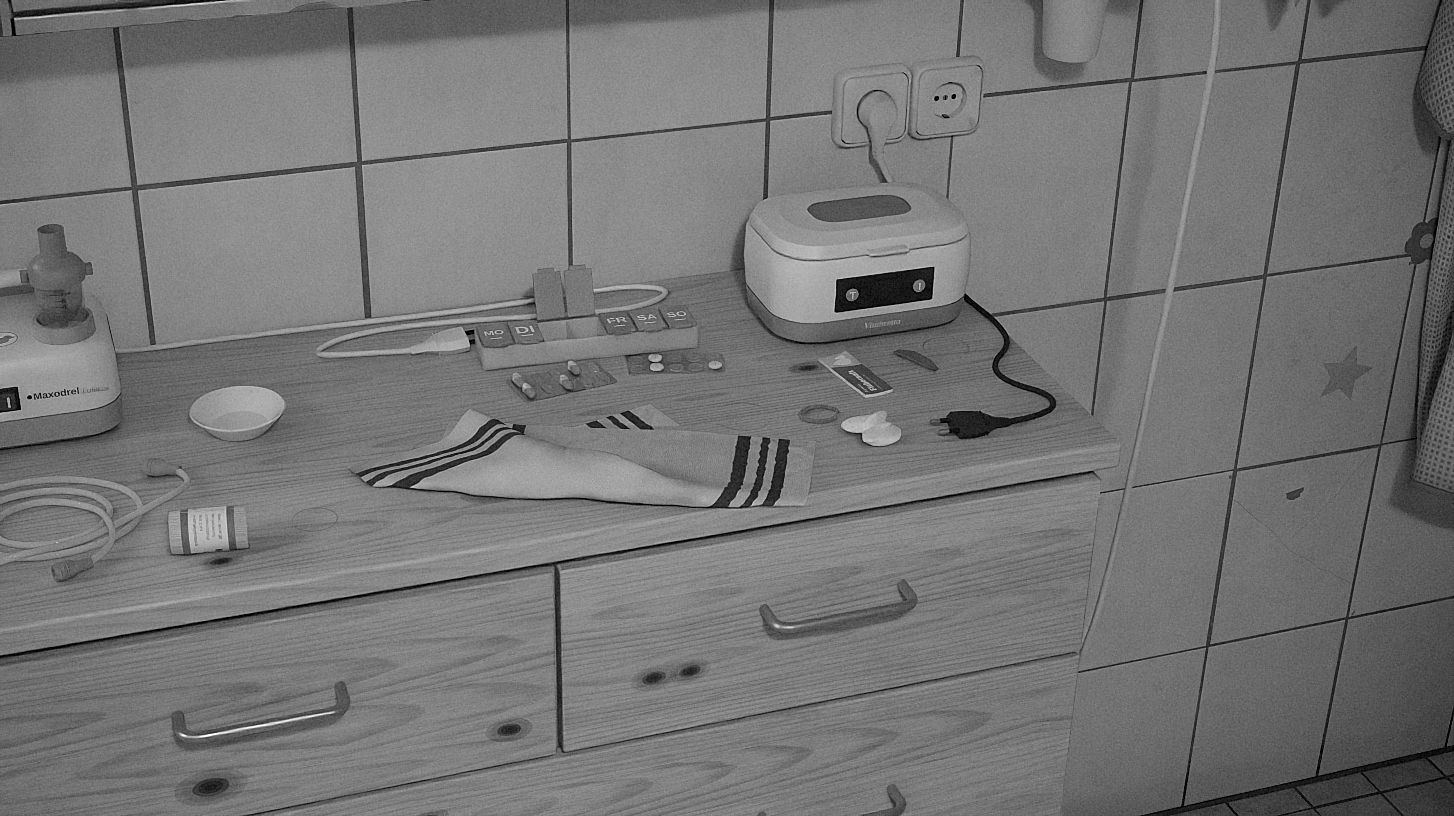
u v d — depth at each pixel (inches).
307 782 69.16
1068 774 105.83
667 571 70.12
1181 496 99.85
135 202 76.44
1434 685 111.98
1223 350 96.60
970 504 73.14
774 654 73.27
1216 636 104.88
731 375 77.75
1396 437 102.76
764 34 81.68
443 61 77.84
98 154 75.13
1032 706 78.54
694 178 83.51
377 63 77.03
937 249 79.25
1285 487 101.72
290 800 69.26
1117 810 108.22
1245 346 96.93
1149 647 103.68
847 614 71.70
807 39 82.38
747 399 76.17
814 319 78.86
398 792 70.60
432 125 78.84
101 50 73.50
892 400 76.34
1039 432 74.51
